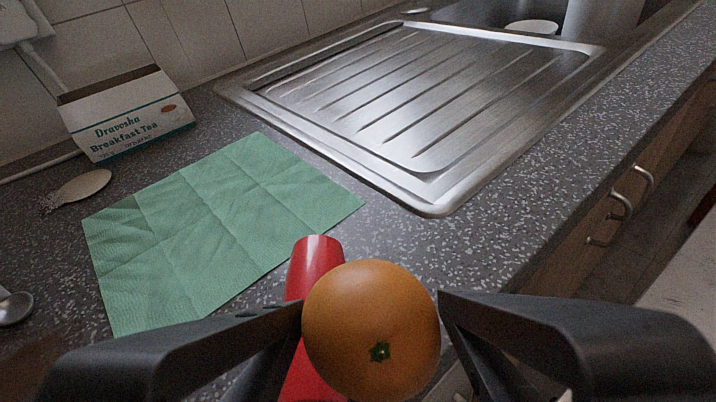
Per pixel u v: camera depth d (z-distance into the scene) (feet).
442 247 0.841
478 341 0.331
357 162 1.148
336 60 1.968
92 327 0.828
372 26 2.280
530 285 1.628
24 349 0.812
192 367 0.208
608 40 1.548
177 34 1.820
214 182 1.204
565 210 0.866
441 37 1.977
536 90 1.359
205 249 0.962
